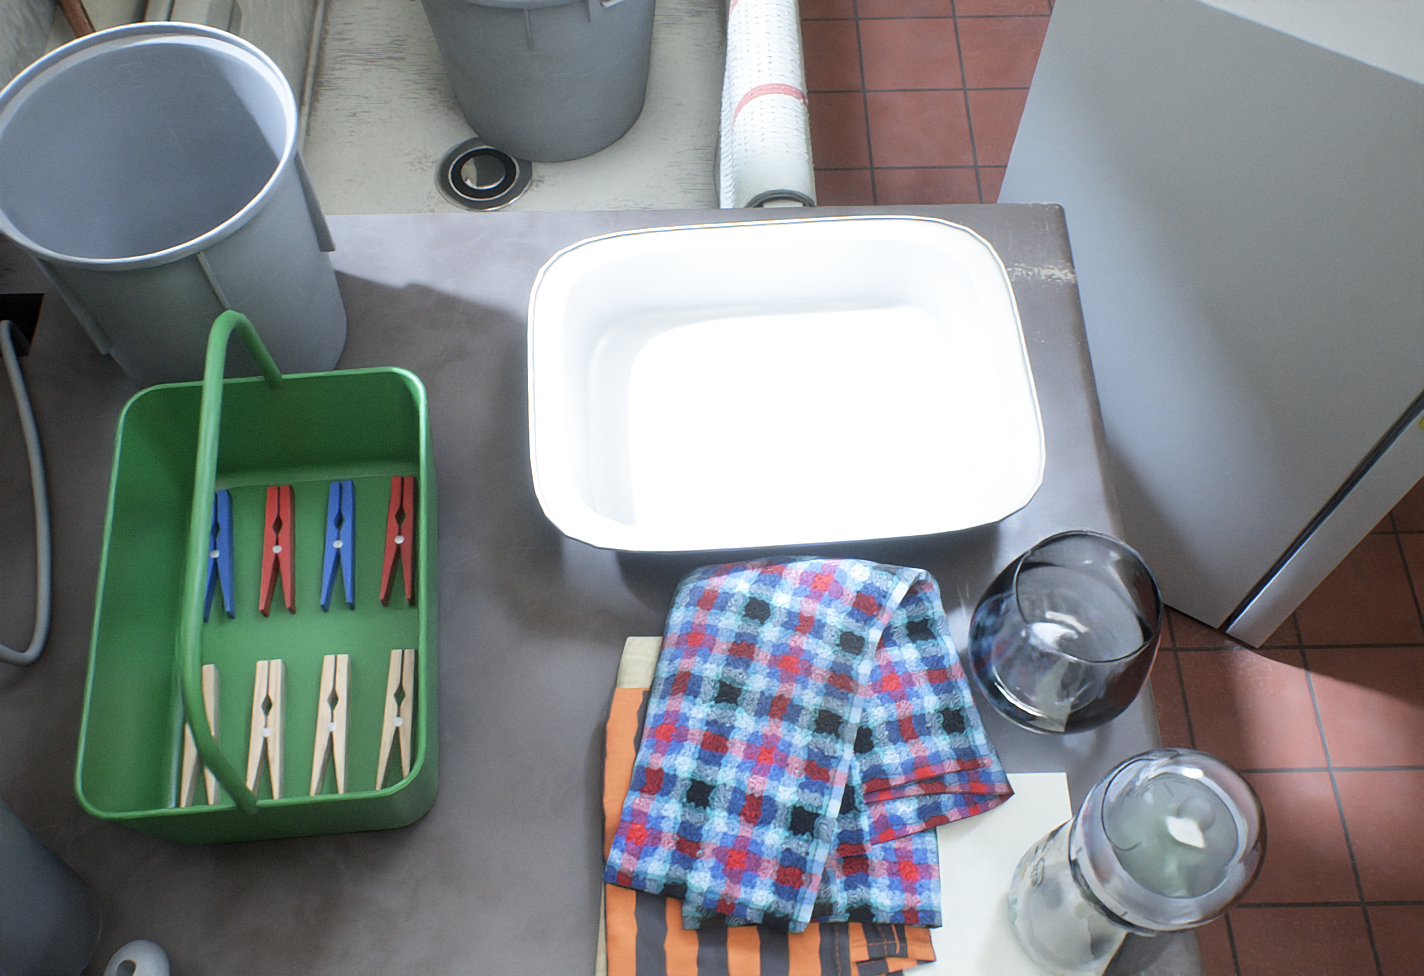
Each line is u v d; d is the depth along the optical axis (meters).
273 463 0.755
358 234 0.845
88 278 0.645
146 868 0.666
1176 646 1.692
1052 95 1.158
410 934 0.651
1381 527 1.766
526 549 0.745
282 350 0.739
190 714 0.535
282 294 0.707
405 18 1.409
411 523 0.737
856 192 2.027
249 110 0.726
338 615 0.723
